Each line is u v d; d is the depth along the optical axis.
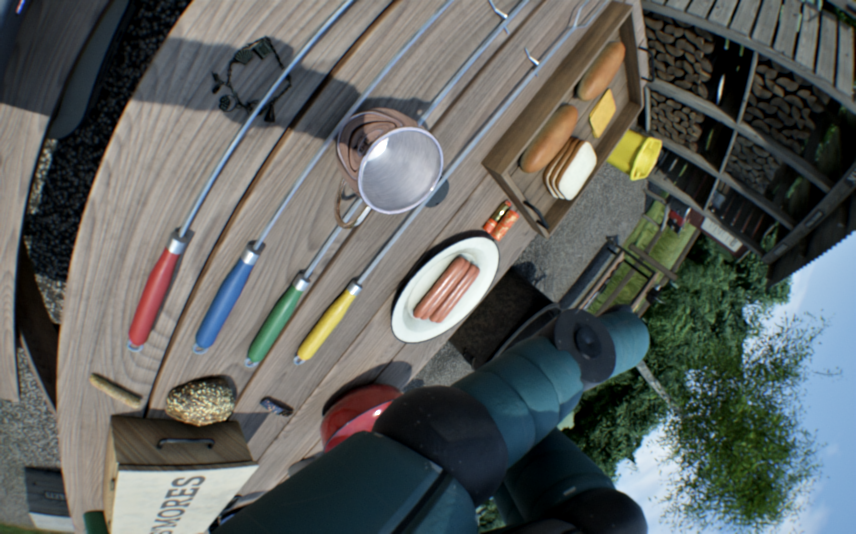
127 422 0.340
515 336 2.131
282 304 0.408
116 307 0.275
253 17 0.220
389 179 0.371
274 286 0.406
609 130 0.687
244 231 0.338
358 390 0.640
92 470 0.338
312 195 0.366
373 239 0.465
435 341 0.779
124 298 0.278
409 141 0.360
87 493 0.347
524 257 2.675
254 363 0.442
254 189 0.320
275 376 0.507
